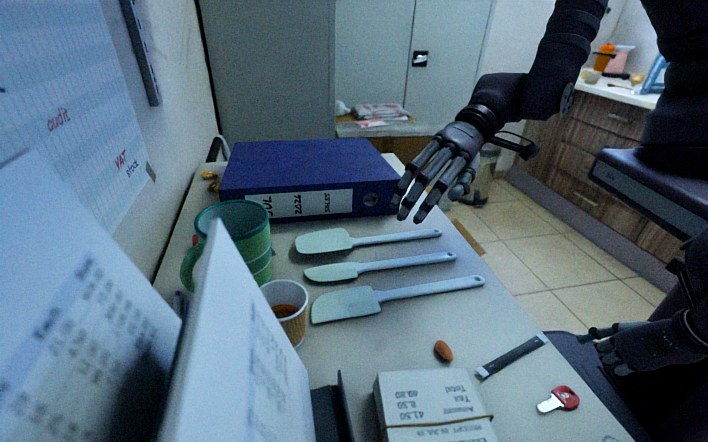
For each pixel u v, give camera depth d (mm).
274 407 225
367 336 411
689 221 585
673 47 653
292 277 493
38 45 309
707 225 558
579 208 2298
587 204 2233
